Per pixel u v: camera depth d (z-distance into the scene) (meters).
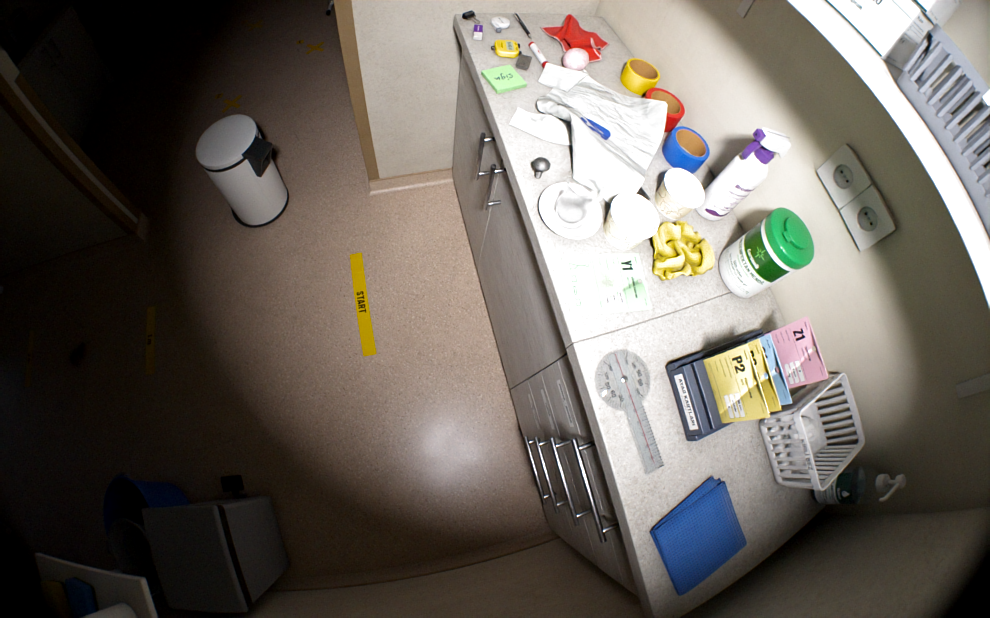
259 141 1.167
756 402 0.413
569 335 0.573
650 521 0.452
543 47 0.892
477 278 1.509
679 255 0.620
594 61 0.889
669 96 0.809
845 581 0.281
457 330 1.406
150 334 1.173
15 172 0.660
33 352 0.952
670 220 0.697
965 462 0.227
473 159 1.143
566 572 0.769
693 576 0.403
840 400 0.501
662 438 0.512
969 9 0.166
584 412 0.637
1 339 0.893
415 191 1.648
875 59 0.261
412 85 1.168
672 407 0.536
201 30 2.065
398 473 1.148
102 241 1.202
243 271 1.370
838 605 0.245
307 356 1.275
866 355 0.450
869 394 0.438
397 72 1.102
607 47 0.942
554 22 0.963
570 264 0.622
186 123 1.662
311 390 1.224
